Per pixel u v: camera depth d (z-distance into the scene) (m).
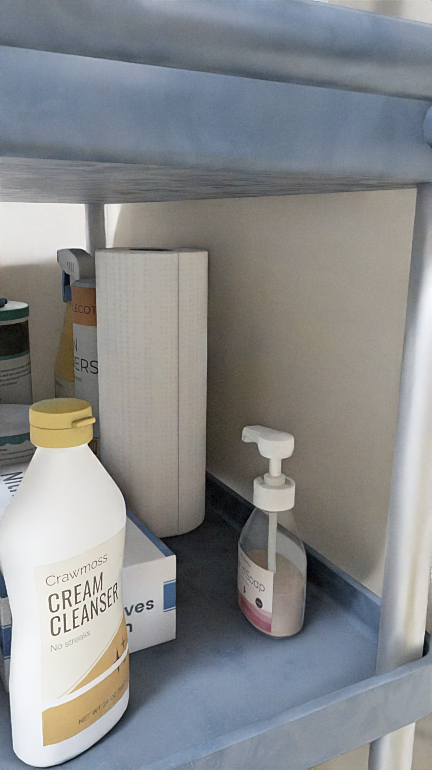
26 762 0.376
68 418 0.346
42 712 0.365
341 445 0.582
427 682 0.429
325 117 0.299
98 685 0.386
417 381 0.392
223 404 0.774
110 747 0.392
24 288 1.036
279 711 0.423
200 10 0.180
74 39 0.171
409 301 0.391
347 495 0.582
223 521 0.689
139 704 0.427
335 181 0.362
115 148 0.259
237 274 0.715
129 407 0.618
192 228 0.800
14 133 0.240
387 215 0.503
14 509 0.349
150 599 0.474
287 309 0.636
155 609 0.479
